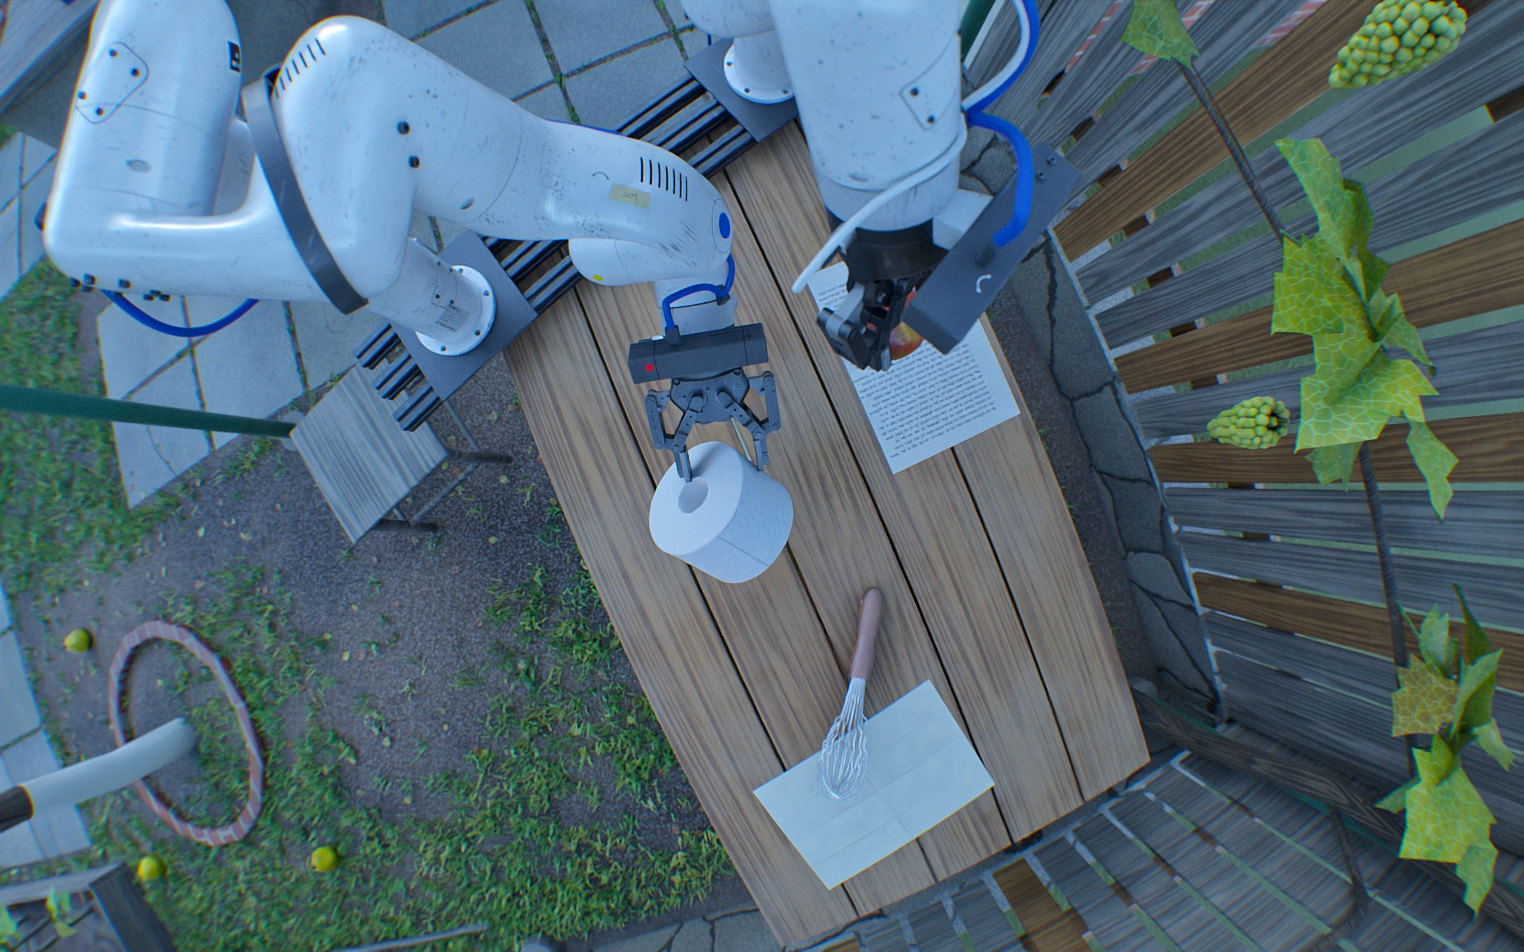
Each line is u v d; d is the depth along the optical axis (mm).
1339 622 816
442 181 277
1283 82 586
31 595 1411
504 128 291
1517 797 463
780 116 771
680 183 385
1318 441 440
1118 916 899
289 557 1473
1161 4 529
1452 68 366
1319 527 819
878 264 309
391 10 1575
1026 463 792
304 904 1379
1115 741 774
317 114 203
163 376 1482
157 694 1422
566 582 1499
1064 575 785
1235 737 1175
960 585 780
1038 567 785
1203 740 1071
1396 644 580
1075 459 1558
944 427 791
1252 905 745
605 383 781
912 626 775
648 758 1464
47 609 1413
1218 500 1075
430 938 1383
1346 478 539
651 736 1469
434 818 1444
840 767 751
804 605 773
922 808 761
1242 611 1093
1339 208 404
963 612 778
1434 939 463
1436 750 429
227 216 198
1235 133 705
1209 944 727
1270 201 701
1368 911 584
